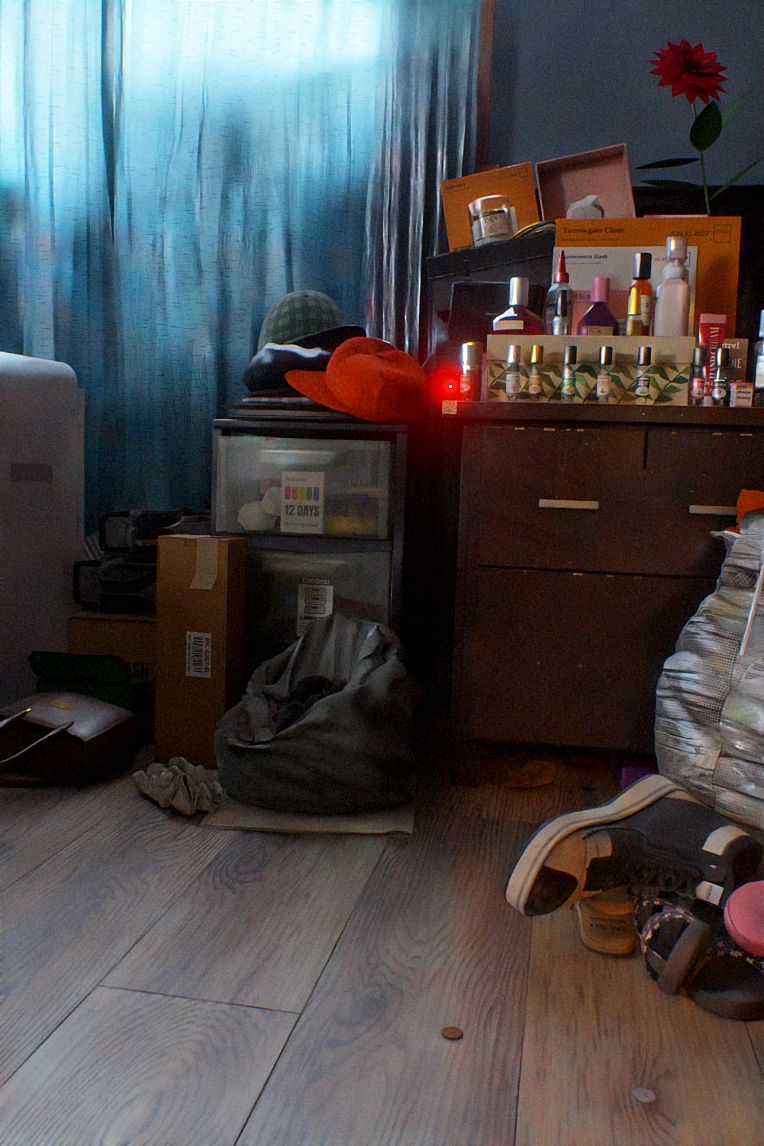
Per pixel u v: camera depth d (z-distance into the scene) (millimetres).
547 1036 889
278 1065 830
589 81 2007
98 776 1574
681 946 928
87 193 2121
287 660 1613
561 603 1535
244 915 1112
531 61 2024
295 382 1689
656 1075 836
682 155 1987
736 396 1456
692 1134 761
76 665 1707
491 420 1548
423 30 1954
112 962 994
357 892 1185
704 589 1492
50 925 1070
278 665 1609
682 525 1490
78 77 2090
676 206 1784
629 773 1626
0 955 1000
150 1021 890
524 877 983
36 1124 744
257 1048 854
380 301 2050
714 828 1077
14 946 1020
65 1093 783
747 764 1134
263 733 1473
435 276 1759
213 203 1993
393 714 1450
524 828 1429
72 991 936
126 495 2106
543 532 1529
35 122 2085
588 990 974
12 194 2193
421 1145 737
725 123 1661
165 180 2033
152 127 2029
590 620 1529
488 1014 923
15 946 1020
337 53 2012
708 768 1165
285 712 1489
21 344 2226
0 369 1728
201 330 2021
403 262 2026
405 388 1652
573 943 1073
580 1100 798
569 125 2022
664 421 1471
